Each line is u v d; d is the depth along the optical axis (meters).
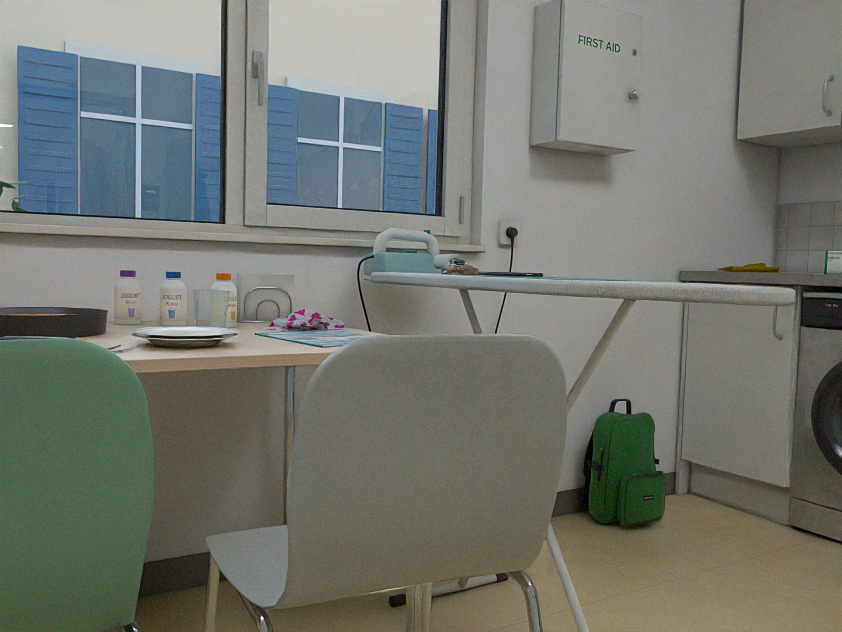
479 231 2.536
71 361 0.785
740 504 2.930
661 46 2.905
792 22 2.913
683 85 2.983
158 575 2.051
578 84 2.505
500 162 2.550
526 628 1.915
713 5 3.039
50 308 1.690
